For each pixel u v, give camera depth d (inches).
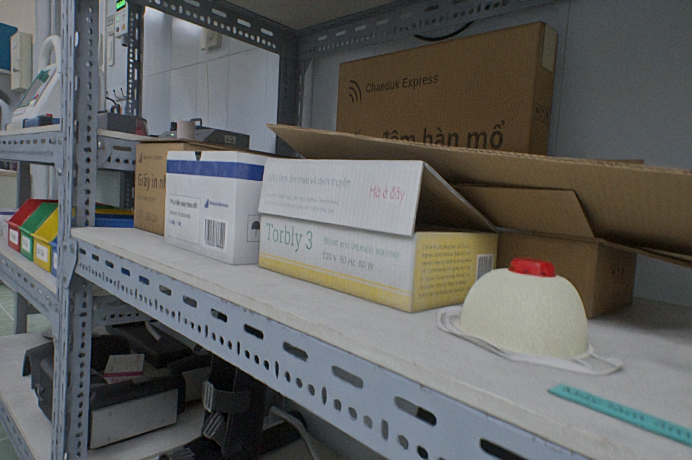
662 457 10.08
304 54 54.66
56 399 41.63
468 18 39.46
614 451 10.43
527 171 20.00
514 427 12.06
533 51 32.23
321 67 55.74
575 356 16.37
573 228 22.42
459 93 36.20
